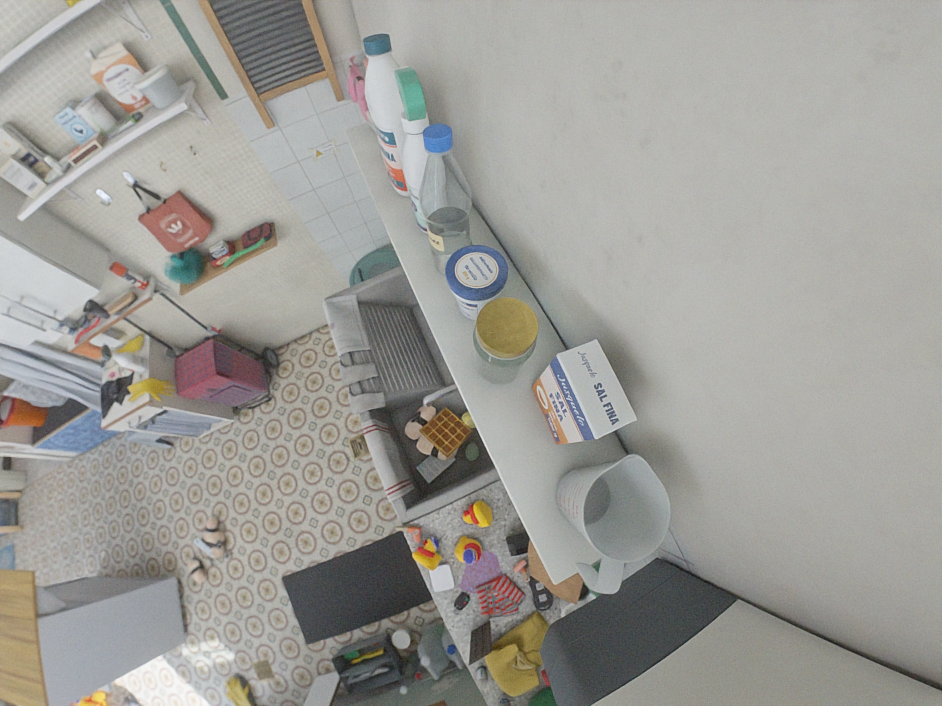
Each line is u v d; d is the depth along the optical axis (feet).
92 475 5.355
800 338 0.401
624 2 0.384
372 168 1.813
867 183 0.231
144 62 1.602
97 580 4.191
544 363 1.333
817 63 0.215
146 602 3.715
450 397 4.337
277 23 1.906
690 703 0.494
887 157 0.198
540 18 0.570
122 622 3.119
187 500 5.336
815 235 0.322
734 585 0.755
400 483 3.066
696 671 0.574
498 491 2.980
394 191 1.724
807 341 0.391
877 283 0.263
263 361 6.213
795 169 0.308
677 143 0.467
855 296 0.297
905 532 0.271
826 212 0.294
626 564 1.761
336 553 5.128
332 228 4.593
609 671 0.736
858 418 0.334
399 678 4.024
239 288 4.611
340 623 4.637
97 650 2.509
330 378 6.380
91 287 2.409
